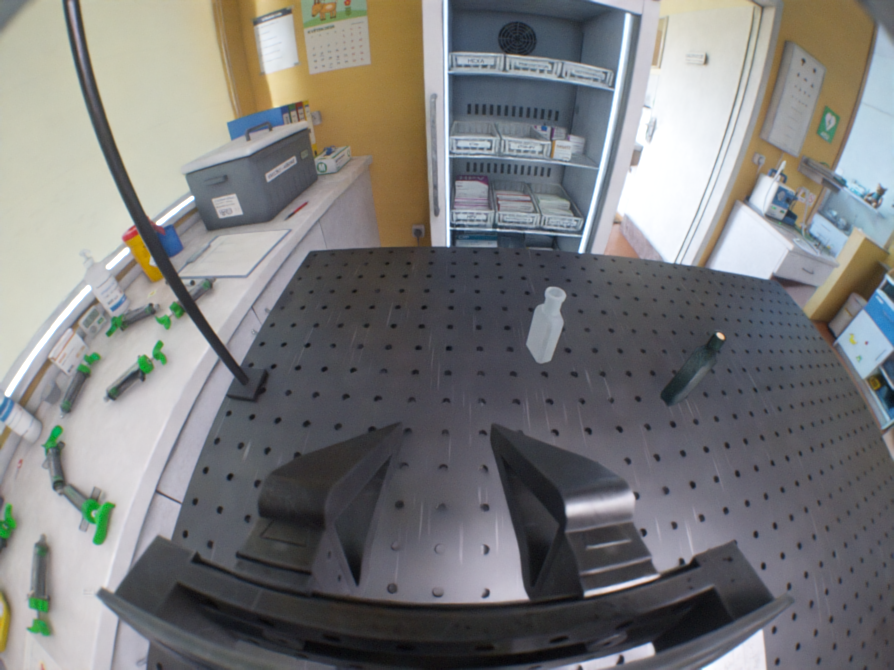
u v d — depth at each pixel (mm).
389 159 1342
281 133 755
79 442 290
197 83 676
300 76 1001
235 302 541
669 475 343
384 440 109
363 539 87
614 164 740
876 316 1072
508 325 542
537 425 409
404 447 388
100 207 468
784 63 597
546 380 461
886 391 977
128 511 244
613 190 797
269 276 647
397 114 1176
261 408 419
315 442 387
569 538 60
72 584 136
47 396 305
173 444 359
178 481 373
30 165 212
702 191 1425
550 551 68
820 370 446
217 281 598
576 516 62
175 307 491
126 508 245
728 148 1120
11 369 238
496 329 535
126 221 574
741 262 1272
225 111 877
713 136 1212
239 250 685
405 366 480
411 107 1152
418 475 362
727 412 402
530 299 591
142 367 386
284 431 395
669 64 1384
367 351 500
